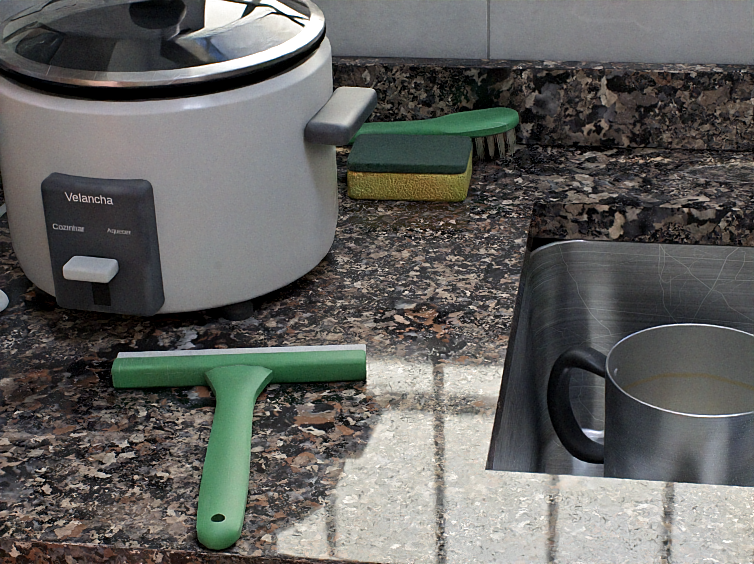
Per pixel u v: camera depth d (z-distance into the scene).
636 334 1.196
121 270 1.018
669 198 1.233
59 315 1.088
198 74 0.984
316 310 1.082
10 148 1.043
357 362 0.987
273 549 0.838
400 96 1.341
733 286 1.237
